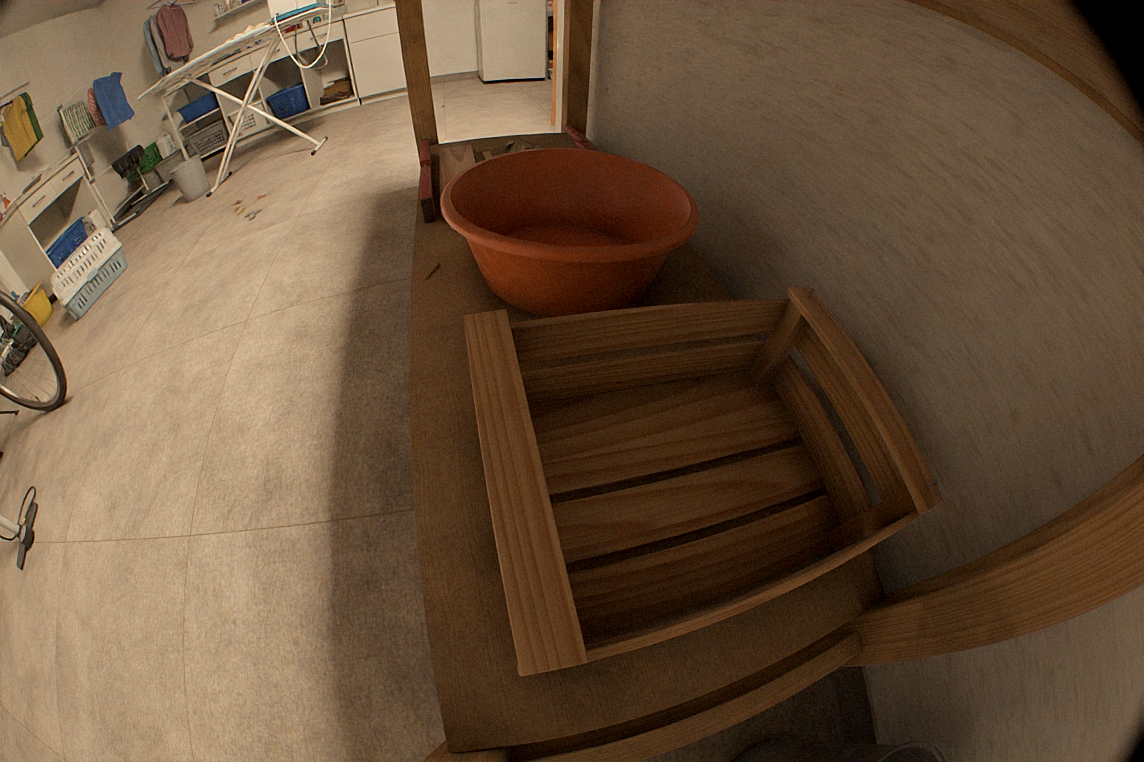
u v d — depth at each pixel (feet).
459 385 1.515
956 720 0.578
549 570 0.673
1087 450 0.279
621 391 1.464
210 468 2.079
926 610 0.693
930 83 0.458
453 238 2.107
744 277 1.920
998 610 0.428
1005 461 0.604
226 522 1.885
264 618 1.605
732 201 1.814
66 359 2.915
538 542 0.701
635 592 1.070
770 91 1.192
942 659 0.759
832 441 1.157
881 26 0.479
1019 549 0.425
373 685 1.481
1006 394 0.589
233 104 6.815
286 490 2.018
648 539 1.158
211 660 1.424
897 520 0.793
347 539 1.877
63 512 1.749
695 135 1.908
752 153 1.510
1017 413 0.550
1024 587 0.359
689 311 1.149
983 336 0.649
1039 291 0.395
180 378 2.533
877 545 1.216
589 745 0.905
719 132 1.685
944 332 0.808
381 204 3.884
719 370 1.473
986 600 0.477
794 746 1.031
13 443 2.108
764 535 1.145
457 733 0.866
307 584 1.731
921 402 0.962
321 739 1.295
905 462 0.765
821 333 1.033
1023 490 0.526
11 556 1.335
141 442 2.178
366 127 6.252
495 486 0.762
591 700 0.922
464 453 1.355
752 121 1.405
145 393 2.460
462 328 1.687
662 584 1.079
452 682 0.950
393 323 2.738
